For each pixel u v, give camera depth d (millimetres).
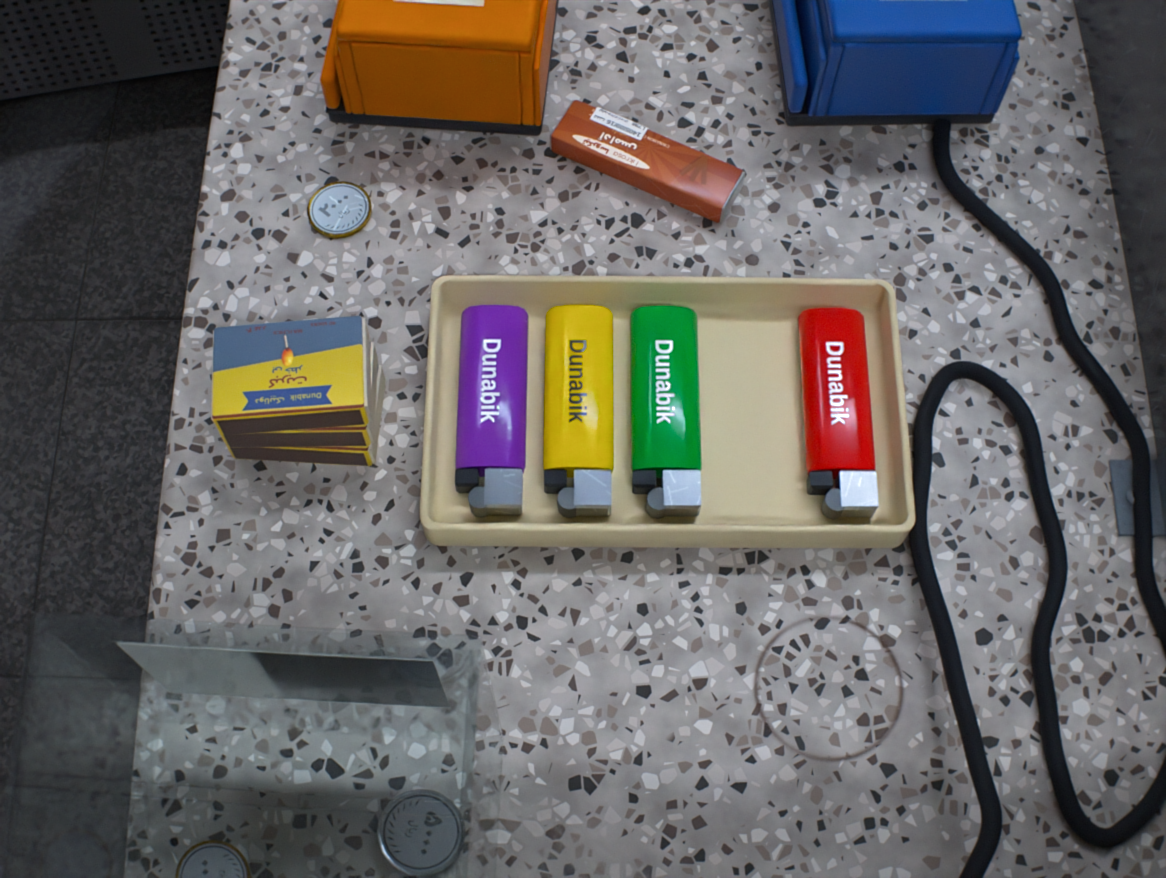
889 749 493
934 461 534
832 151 586
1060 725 495
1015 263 566
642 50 606
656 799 487
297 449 522
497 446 520
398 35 530
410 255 568
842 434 521
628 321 553
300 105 596
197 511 527
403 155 586
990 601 513
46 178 1646
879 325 550
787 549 521
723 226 572
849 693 501
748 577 517
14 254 1607
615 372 545
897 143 587
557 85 599
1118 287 562
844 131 590
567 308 541
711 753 493
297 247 570
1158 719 495
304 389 496
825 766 491
